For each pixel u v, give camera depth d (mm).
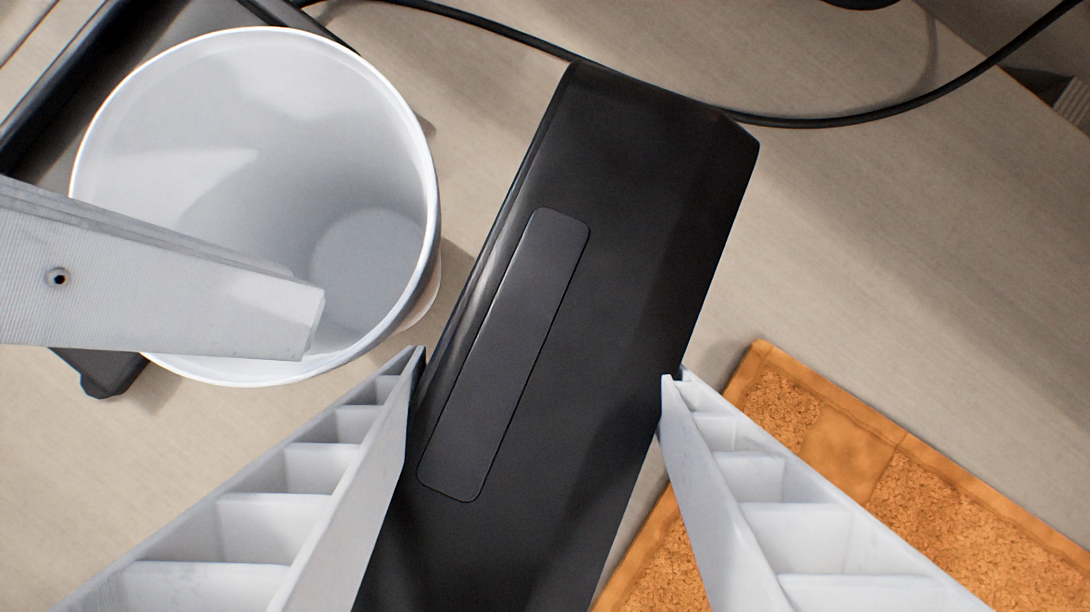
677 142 151
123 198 173
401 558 130
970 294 308
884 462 298
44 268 85
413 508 132
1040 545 298
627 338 140
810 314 305
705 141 151
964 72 315
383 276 295
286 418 294
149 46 287
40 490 288
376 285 295
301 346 119
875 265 308
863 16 316
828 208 309
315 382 295
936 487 298
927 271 308
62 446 290
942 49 316
